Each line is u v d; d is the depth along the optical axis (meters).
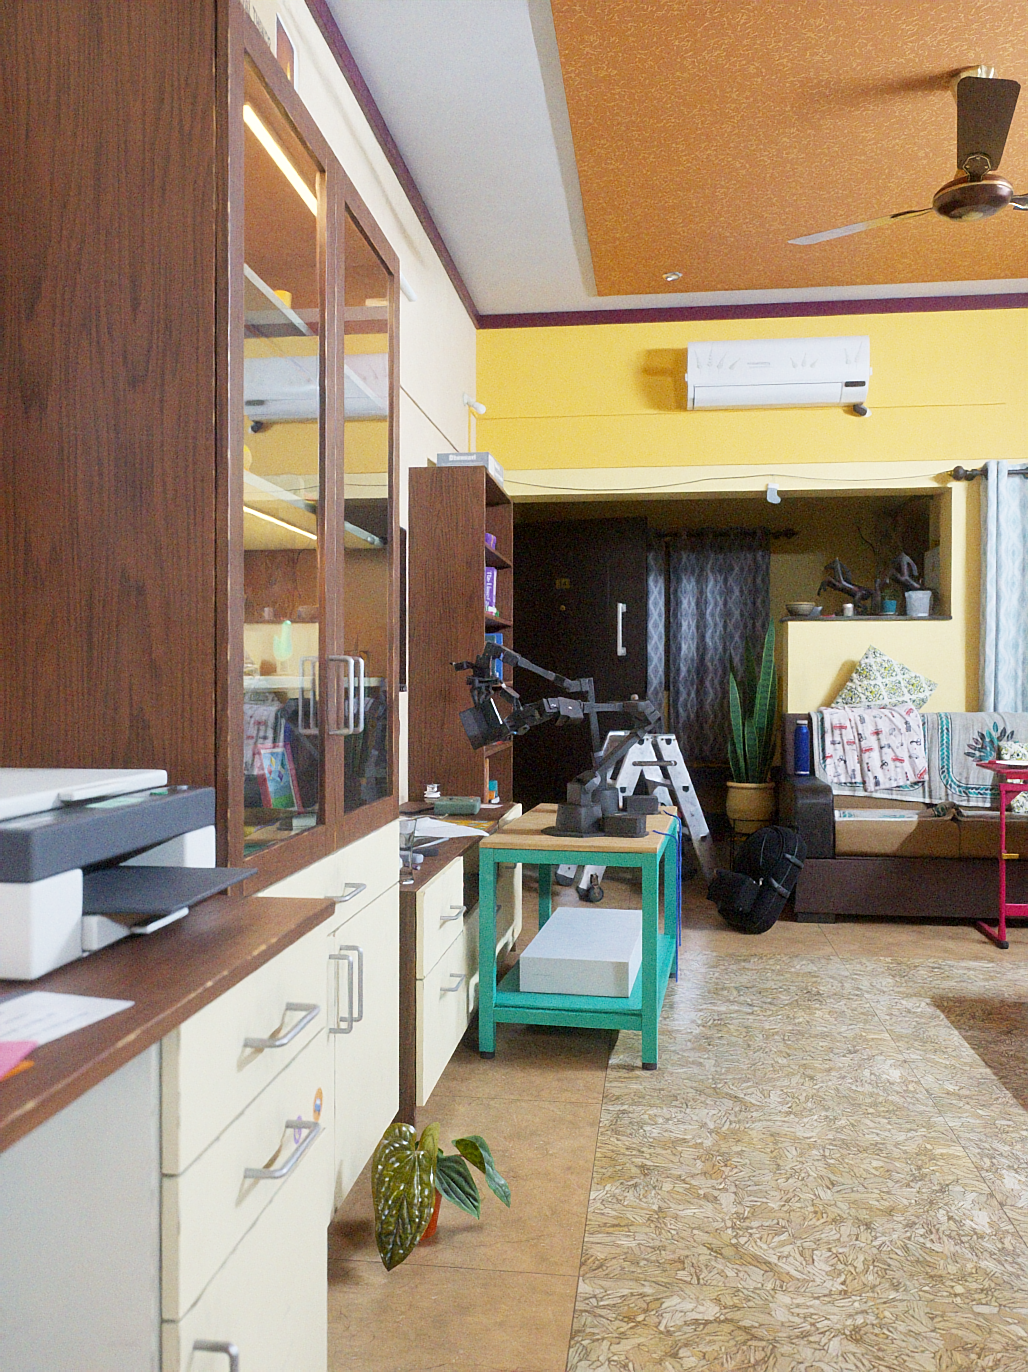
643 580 6.723
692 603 7.678
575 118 3.787
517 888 4.159
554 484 5.856
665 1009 3.530
